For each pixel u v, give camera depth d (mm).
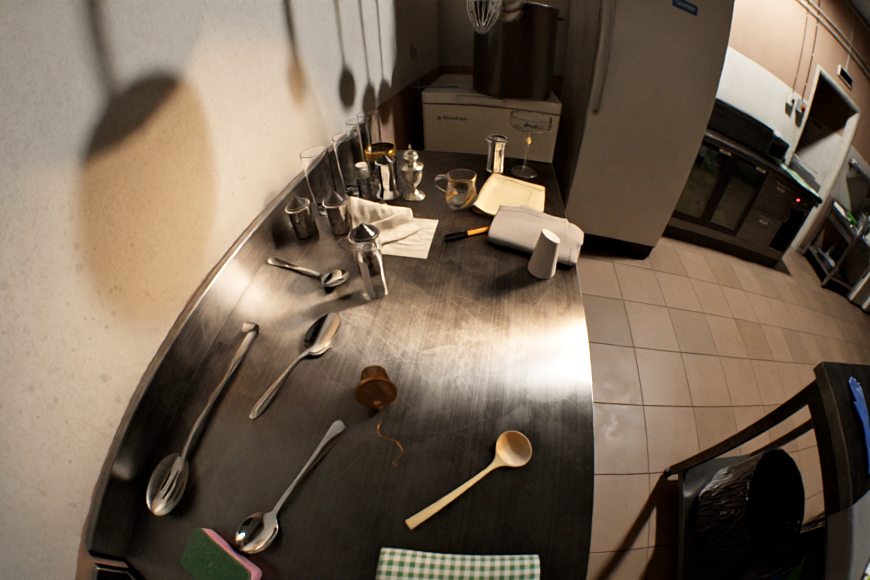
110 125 203
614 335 1448
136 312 315
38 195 126
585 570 226
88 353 229
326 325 446
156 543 215
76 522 140
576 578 222
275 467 316
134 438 265
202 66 315
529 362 407
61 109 117
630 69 1000
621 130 1256
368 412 368
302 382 395
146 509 244
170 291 380
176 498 263
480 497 297
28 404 120
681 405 1152
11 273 104
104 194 229
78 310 213
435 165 796
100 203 226
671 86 976
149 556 198
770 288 1617
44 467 121
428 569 232
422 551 259
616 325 1487
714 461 833
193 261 424
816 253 1693
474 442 340
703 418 1086
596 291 1648
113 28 128
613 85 1093
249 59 409
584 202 1644
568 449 325
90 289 231
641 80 1020
